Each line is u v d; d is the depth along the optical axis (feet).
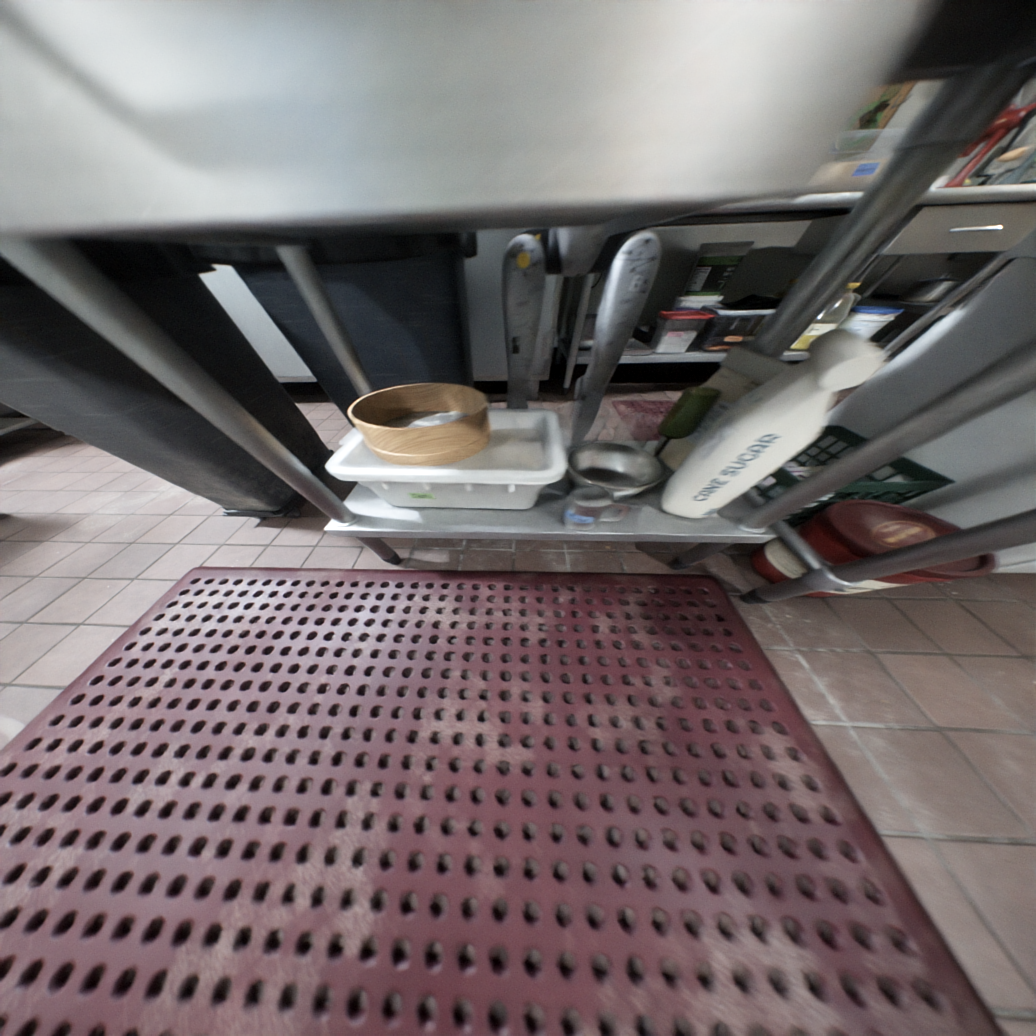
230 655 1.854
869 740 1.478
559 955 1.046
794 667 1.747
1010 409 1.607
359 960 1.029
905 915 1.072
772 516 1.425
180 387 0.835
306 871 1.184
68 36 0.271
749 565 2.318
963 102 0.844
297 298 1.738
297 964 1.027
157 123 0.314
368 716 1.584
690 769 1.386
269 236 0.998
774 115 0.297
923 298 4.503
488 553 2.490
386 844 1.233
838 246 1.153
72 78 0.291
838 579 1.463
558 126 0.307
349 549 2.567
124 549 2.648
